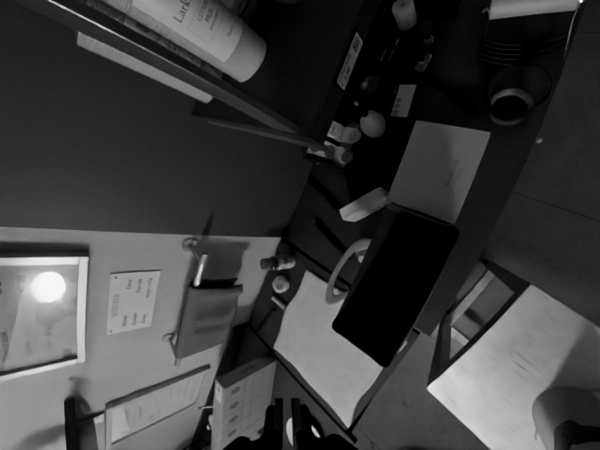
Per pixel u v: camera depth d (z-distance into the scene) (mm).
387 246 355
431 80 415
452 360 494
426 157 372
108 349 418
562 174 769
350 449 104
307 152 530
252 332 731
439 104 412
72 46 205
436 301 390
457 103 389
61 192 258
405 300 430
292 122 185
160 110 308
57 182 250
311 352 561
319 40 173
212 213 459
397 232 373
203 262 418
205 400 808
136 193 334
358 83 545
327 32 168
